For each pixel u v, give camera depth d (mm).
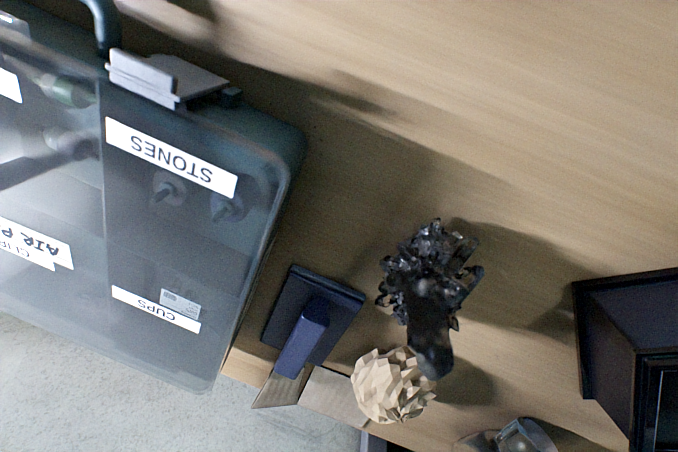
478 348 249
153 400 360
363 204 202
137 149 138
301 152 166
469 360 258
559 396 258
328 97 171
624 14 129
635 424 188
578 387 248
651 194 163
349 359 292
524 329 229
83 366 364
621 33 132
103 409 339
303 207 213
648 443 187
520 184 174
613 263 187
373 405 236
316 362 285
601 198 169
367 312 254
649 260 182
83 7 174
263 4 155
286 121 184
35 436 306
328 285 238
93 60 144
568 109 151
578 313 205
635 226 173
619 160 158
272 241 201
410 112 167
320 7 150
